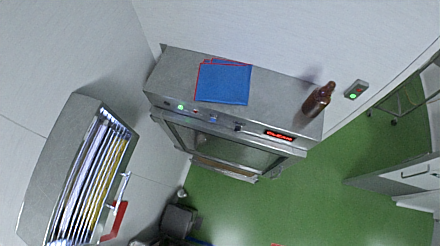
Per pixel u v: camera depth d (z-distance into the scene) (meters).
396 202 2.043
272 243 1.949
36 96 0.388
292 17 0.516
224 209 2.098
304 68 0.690
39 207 0.381
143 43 0.801
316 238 1.950
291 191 2.162
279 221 2.039
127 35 0.678
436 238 1.762
